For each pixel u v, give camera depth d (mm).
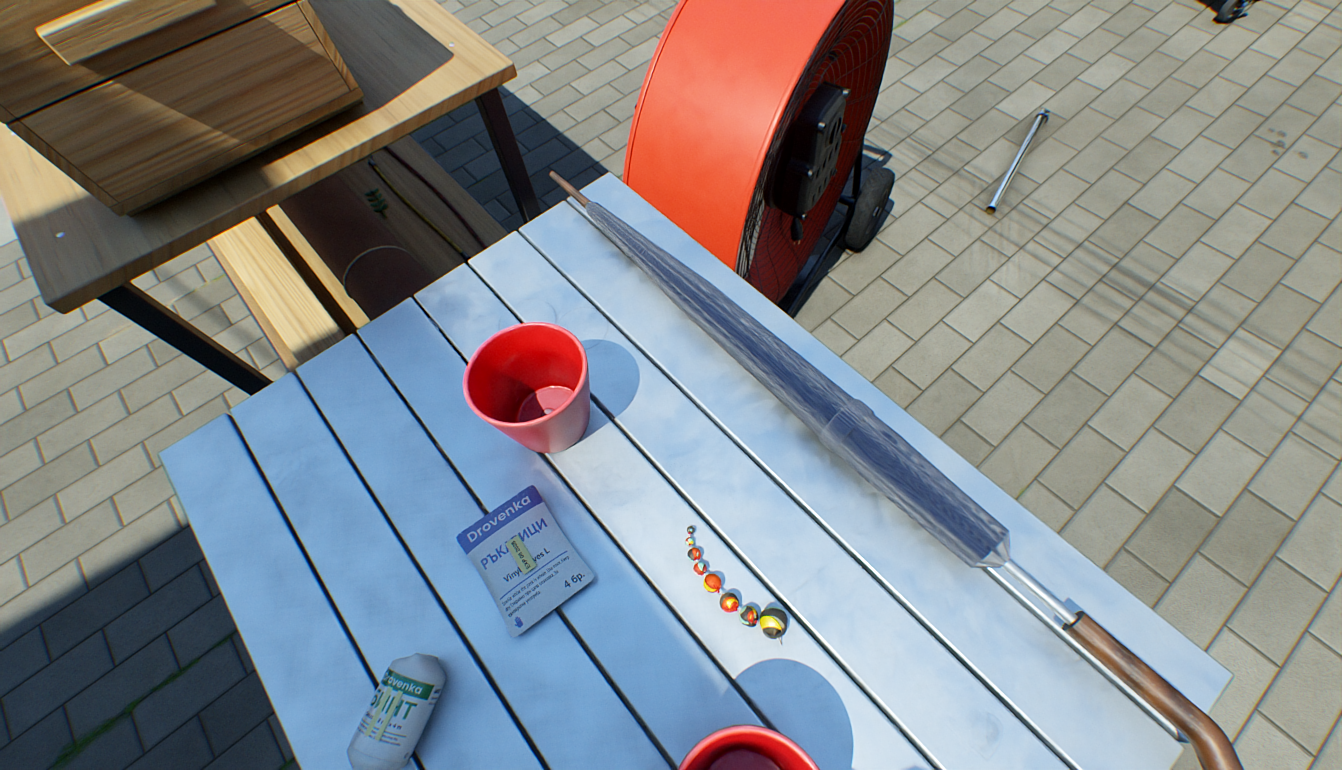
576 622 482
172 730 1089
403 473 554
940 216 1600
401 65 769
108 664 1151
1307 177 1598
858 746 430
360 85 753
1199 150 1668
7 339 1558
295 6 604
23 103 522
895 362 1387
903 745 429
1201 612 1097
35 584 1236
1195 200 1580
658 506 526
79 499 1324
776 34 811
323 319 1103
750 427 558
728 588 489
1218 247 1501
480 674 467
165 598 1207
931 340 1412
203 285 1615
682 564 500
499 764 436
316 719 457
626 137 1823
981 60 1916
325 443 573
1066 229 1556
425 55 778
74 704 1120
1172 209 1570
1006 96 1824
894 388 1354
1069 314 1427
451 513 532
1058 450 1262
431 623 487
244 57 604
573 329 624
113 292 653
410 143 1401
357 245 1080
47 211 666
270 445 575
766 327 612
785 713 443
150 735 1087
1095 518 1189
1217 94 1775
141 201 627
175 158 621
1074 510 1199
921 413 1321
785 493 526
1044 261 1509
